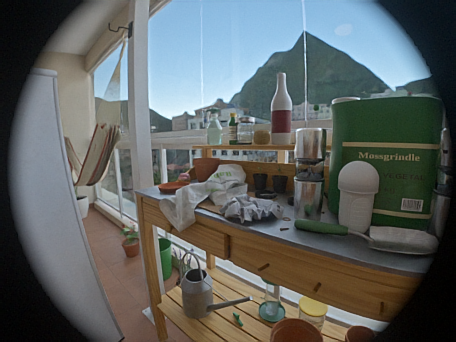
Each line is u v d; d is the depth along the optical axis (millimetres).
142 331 983
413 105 346
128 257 1746
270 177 853
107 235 2172
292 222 478
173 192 784
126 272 1523
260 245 453
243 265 494
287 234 416
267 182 866
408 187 367
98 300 765
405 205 373
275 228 447
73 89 2763
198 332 751
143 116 960
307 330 622
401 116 366
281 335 638
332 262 349
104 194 4029
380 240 353
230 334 742
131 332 966
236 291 1005
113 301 1194
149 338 941
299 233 418
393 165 381
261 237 434
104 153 1418
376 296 300
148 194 764
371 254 318
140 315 1100
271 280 443
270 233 423
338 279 344
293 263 402
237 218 510
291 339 643
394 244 334
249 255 477
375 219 418
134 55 889
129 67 923
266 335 731
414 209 362
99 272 1493
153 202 759
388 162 387
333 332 708
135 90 915
